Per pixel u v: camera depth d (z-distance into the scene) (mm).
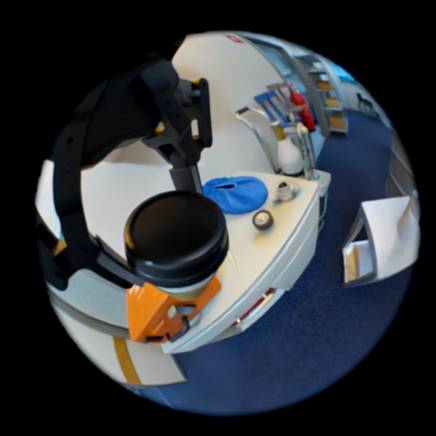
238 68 284
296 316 639
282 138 437
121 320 732
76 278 490
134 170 364
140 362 403
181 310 231
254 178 396
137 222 52
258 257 308
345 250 560
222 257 58
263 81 401
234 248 372
